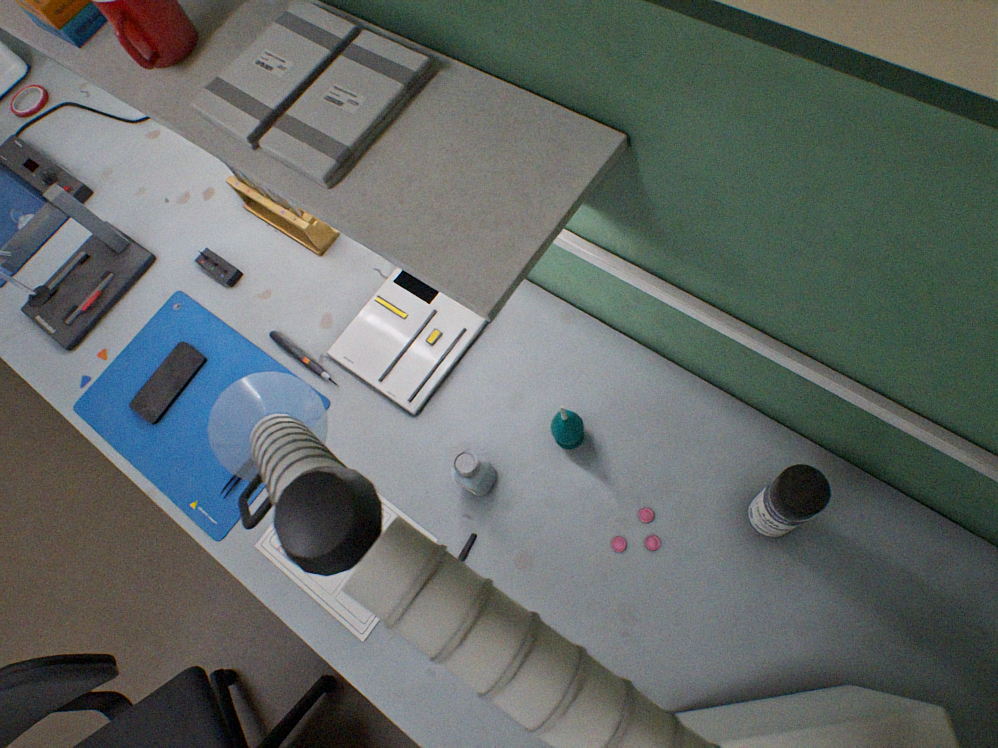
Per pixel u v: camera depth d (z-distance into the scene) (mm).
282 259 1236
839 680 844
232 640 1792
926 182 470
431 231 629
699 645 886
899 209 507
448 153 660
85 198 1370
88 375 1210
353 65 697
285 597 999
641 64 549
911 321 607
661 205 704
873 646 852
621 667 891
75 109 1489
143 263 1265
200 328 1205
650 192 697
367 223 644
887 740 588
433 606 410
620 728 407
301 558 423
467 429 1053
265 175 689
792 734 604
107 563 1934
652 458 989
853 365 730
